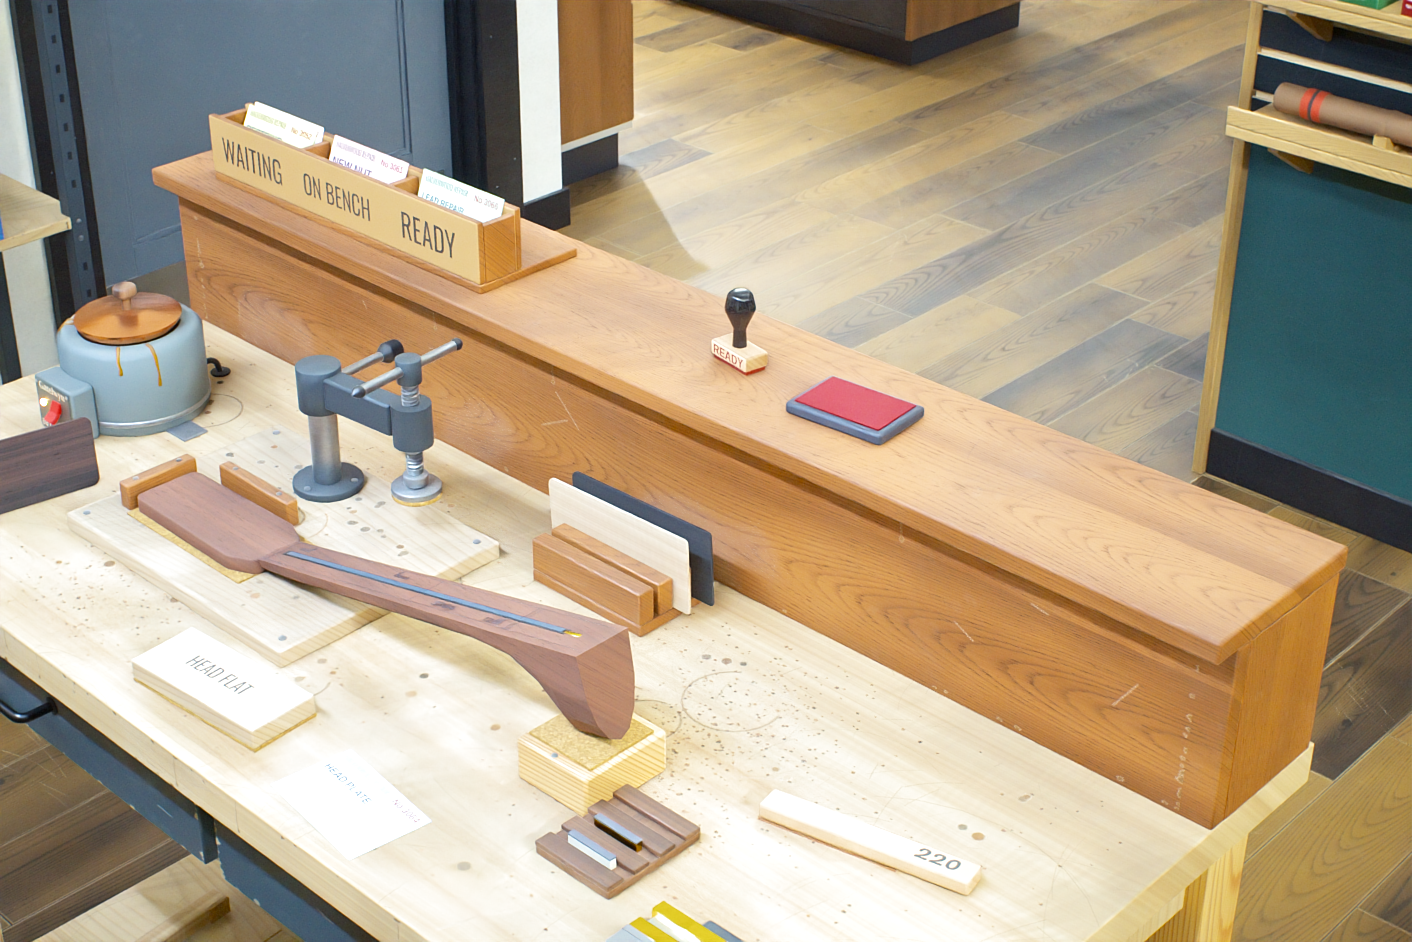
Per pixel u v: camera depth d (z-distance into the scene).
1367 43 3.421
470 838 1.657
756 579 1.941
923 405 1.882
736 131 5.522
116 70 4.064
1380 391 3.649
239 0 4.215
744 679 1.846
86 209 3.989
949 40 6.069
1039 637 1.720
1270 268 3.718
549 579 1.967
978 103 5.711
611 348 1.981
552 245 2.165
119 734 1.815
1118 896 1.597
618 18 5.100
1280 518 3.809
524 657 1.690
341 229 2.212
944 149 5.411
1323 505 3.795
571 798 1.680
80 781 3.140
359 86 4.511
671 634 1.907
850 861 1.634
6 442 2.065
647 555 1.920
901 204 5.091
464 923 1.571
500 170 4.740
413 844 1.650
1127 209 5.067
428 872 1.621
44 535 2.054
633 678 1.685
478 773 1.729
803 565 1.890
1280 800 1.751
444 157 4.739
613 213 5.041
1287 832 3.039
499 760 1.745
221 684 1.799
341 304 2.261
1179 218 5.019
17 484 2.086
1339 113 3.391
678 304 2.065
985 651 1.768
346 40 4.444
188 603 1.938
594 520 1.957
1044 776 1.726
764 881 1.613
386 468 2.170
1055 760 1.745
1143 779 1.694
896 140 5.466
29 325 4.011
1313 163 3.565
